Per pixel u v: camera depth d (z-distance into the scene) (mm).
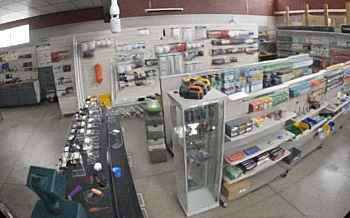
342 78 2881
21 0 3289
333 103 2736
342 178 1735
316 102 2453
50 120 4620
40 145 3312
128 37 5296
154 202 2126
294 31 6308
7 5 3264
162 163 3012
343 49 4376
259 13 8799
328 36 4878
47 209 433
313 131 2804
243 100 1996
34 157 2845
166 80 3186
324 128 2851
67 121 4626
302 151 2559
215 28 6098
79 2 5166
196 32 5753
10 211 653
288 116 2071
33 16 5726
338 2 5452
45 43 6061
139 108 4892
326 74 2721
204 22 7933
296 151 2507
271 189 2077
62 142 3556
